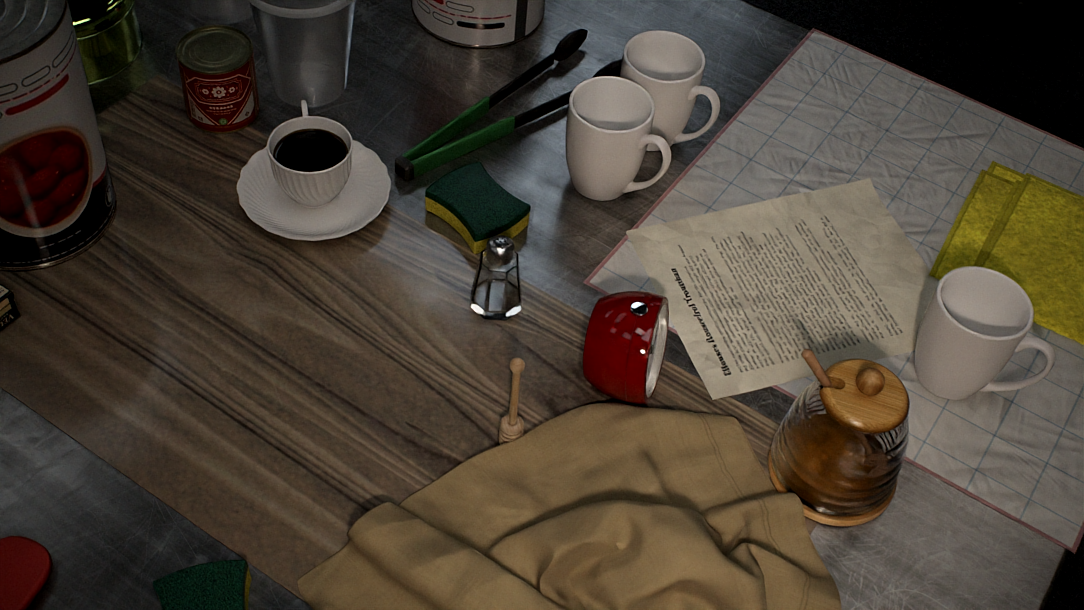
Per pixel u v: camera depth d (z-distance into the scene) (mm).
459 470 1046
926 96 1430
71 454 1037
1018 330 1100
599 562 971
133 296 1149
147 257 1181
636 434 1074
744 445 1090
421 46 1418
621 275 1214
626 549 961
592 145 1210
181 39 1264
